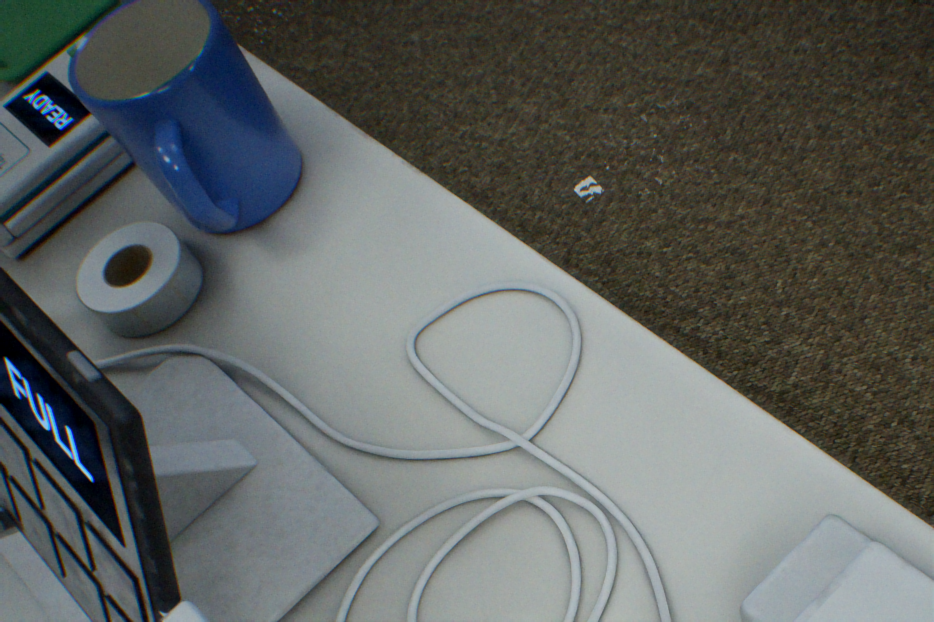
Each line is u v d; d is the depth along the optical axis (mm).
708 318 1665
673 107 1866
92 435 359
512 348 546
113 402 340
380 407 548
